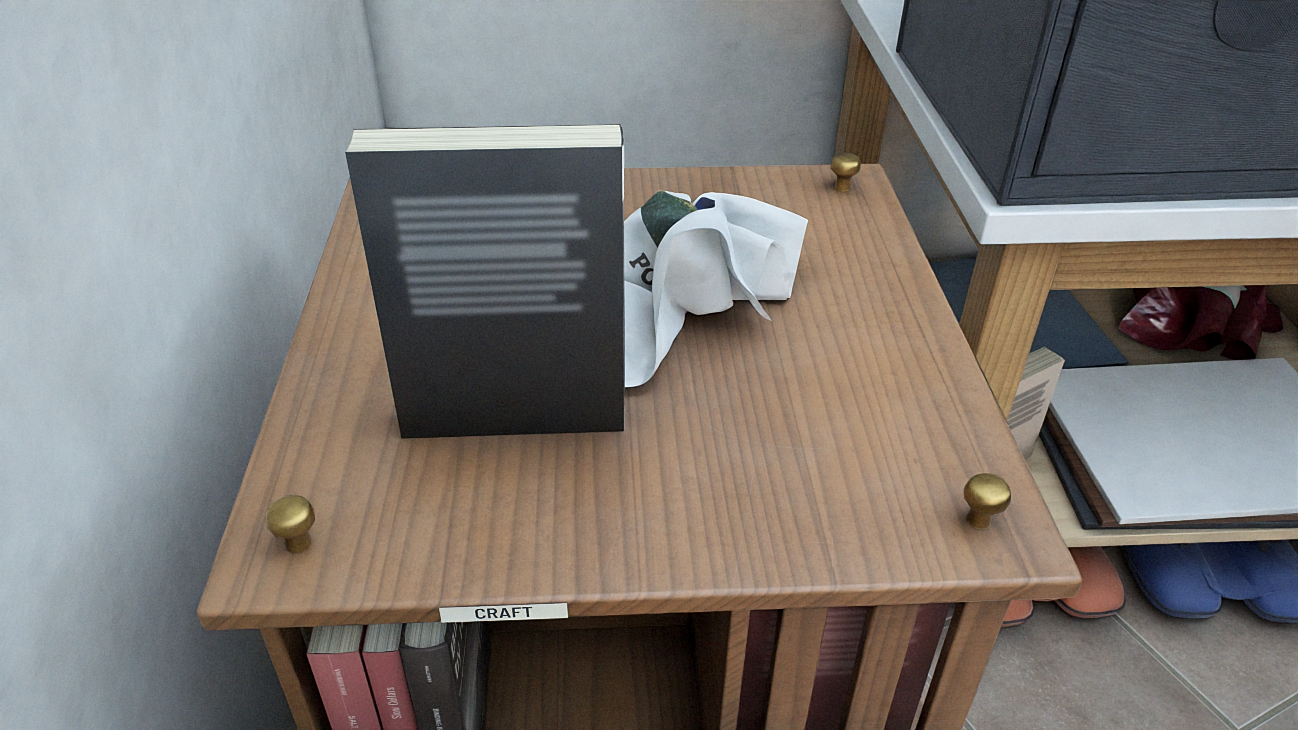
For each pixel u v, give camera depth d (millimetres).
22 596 585
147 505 749
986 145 972
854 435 660
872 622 611
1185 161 929
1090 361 1593
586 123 1668
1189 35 851
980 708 1325
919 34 1147
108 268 699
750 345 733
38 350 608
